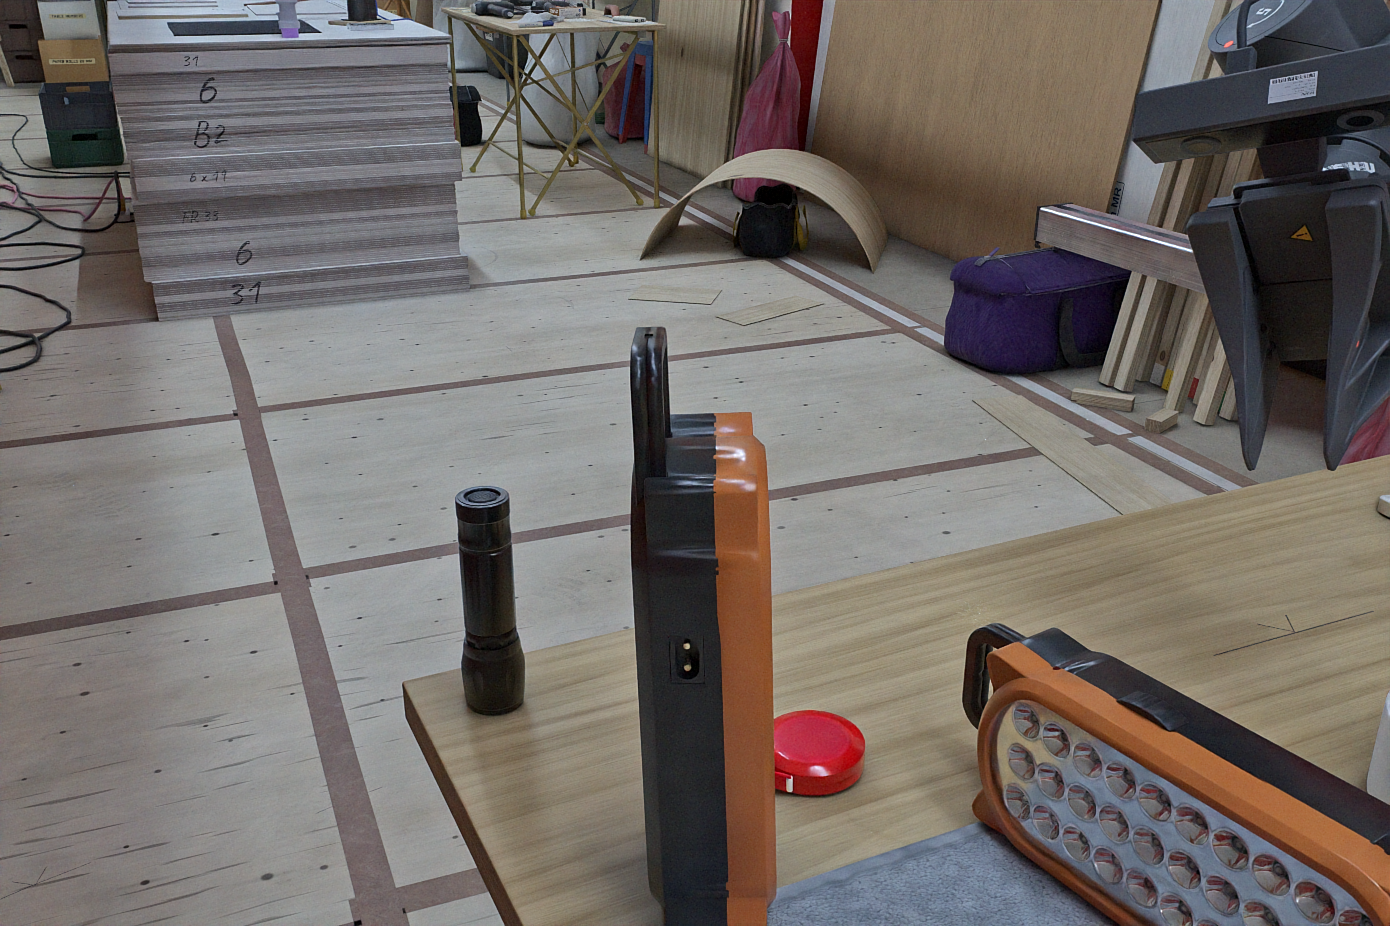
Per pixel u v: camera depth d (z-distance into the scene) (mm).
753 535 457
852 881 554
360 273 3992
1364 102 573
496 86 8927
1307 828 452
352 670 2072
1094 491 2697
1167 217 3138
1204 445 2938
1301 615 771
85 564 2411
